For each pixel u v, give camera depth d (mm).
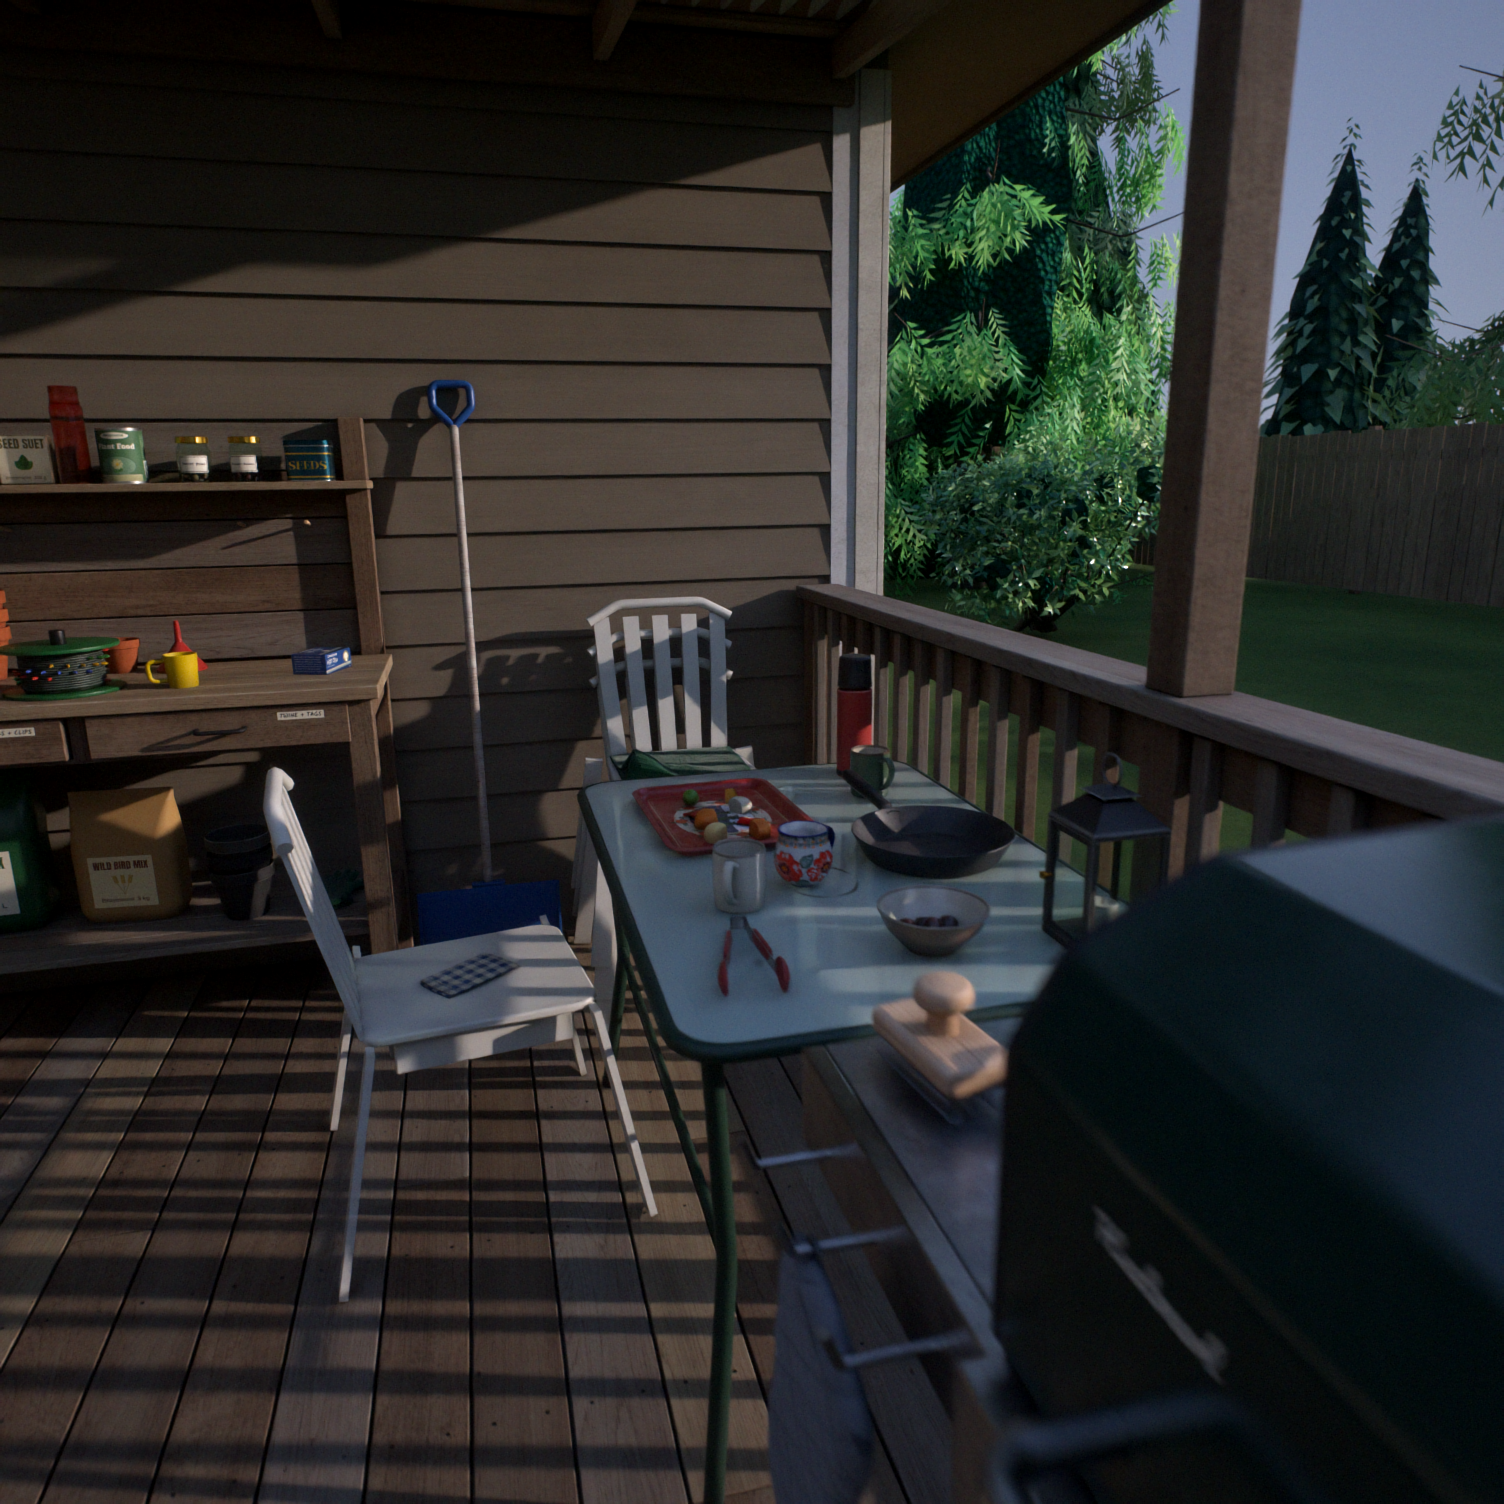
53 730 2333
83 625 2770
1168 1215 410
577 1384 1650
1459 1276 315
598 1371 1673
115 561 2754
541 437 2971
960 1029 834
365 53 2619
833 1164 835
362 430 2790
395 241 2774
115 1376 1680
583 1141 2255
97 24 2478
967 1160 749
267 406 2782
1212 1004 448
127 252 2633
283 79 2626
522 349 2901
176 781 2946
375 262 2770
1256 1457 369
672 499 3098
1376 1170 352
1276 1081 400
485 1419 1591
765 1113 2344
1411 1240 331
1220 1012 442
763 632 3263
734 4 2679
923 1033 829
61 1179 2159
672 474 3087
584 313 2926
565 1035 2007
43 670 2361
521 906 2961
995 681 2077
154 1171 2180
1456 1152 344
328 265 2745
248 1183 2162
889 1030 849
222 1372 1684
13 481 2567
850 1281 1852
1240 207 1380
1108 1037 475
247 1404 1624
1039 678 1867
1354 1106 376
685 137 2885
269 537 2829
